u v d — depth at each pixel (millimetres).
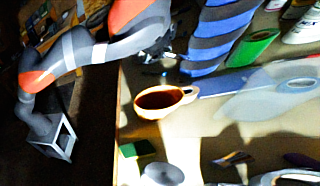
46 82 495
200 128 432
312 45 369
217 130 405
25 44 2411
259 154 337
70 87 2271
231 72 451
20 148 2336
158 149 476
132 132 561
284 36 402
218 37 391
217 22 372
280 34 420
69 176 1458
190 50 468
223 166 345
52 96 2500
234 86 422
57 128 1079
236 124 387
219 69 476
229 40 390
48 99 2540
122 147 523
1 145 2853
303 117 323
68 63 426
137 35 302
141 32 296
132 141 544
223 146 382
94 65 2148
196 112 458
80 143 1578
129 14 298
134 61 726
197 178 384
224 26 372
